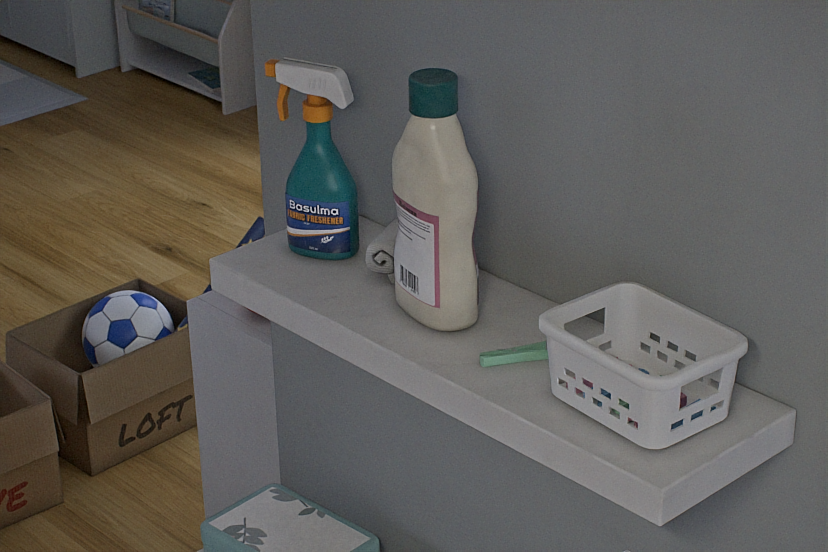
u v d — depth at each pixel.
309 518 2.251
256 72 2.157
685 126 1.670
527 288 1.914
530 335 1.816
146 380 4.039
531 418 1.671
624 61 1.700
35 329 4.148
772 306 1.663
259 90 2.164
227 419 2.662
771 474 1.735
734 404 1.687
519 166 1.860
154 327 4.120
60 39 6.376
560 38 1.754
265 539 2.212
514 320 1.846
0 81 6.345
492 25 1.820
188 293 4.842
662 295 1.707
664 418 1.594
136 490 3.978
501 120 1.857
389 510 2.254
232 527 2.237
